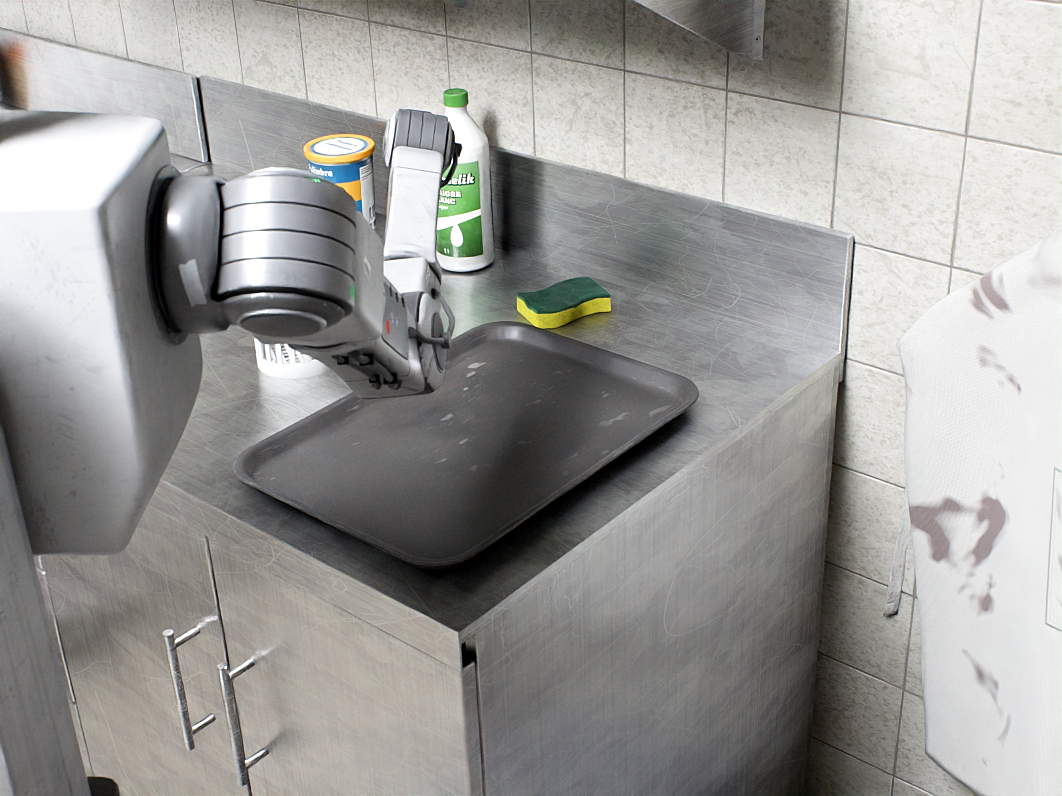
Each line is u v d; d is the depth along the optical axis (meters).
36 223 0.893
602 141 1.892
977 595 1.715
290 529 1.462
